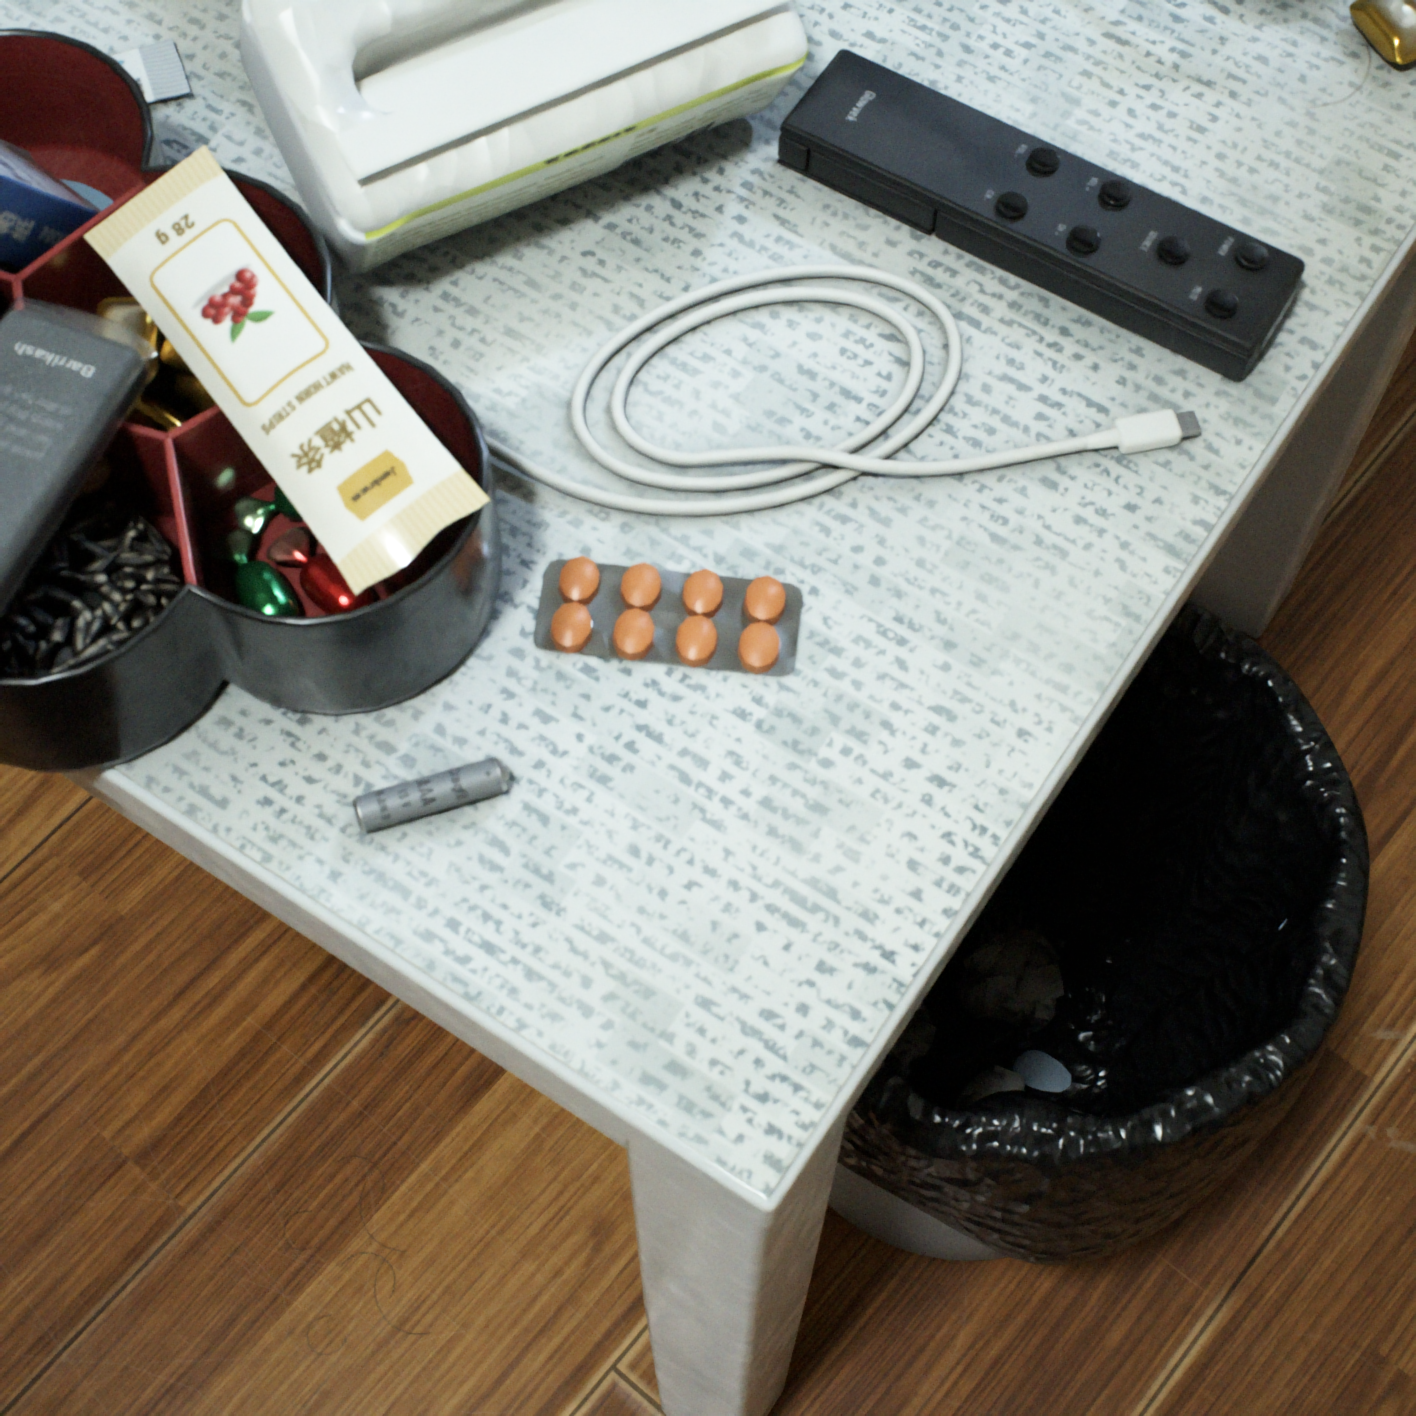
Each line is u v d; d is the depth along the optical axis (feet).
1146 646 2.169
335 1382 3.256
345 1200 3.381
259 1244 3.349
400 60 2.229
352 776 2.079
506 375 2.293
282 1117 3.440
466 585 2.033
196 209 2.118
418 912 2.016
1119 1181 2.550
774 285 2.350
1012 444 2.259
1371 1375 3.274
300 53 2.146
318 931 2.069
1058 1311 3.313
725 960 1.997
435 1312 3.304
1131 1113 2.517
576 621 2.135
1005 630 2.158
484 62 2.196
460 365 2.299
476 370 2.296
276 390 2.033
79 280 2.205
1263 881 2.867
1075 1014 3.468
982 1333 3.297
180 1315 3.299
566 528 2.208
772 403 2.280
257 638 1.977
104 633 2.042
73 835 3.658
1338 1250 3.359
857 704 2.119
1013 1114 2.521
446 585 1.995
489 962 1.994
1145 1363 3.279
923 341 2.318
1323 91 2.483
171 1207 3.374
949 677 2.133
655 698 2.120
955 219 2.339
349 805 2.065
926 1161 2.562
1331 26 2.529
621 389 2.268
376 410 2.016
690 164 2.426
